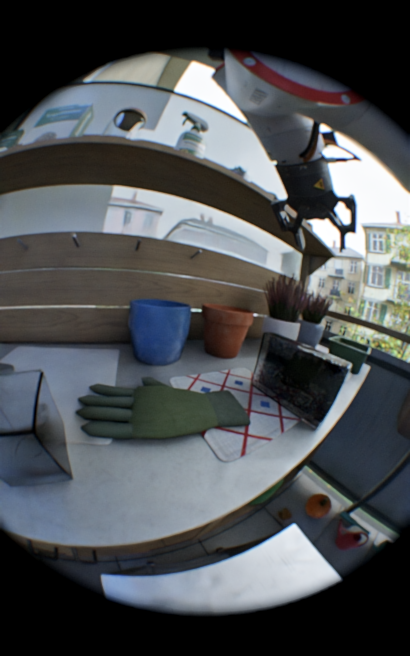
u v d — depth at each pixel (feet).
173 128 0.991
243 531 1.300
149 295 1.421
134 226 1.332
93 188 0.985
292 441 0.559
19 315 0.853
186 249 1.446
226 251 1.875
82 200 0.983
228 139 1.307
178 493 0.332
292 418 0.702
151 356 1.057
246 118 0.246
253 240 2.005
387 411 1.249
